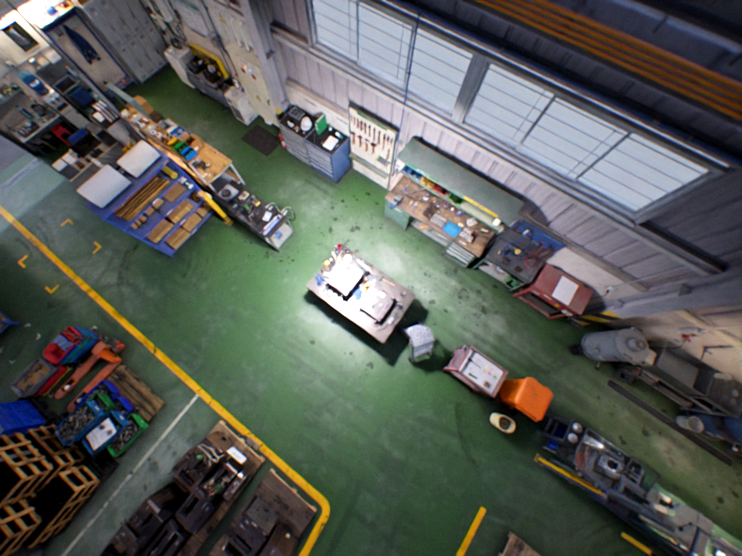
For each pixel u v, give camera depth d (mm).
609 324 5711
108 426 4809
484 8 2640
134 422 5129
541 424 5267
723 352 4506
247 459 4605
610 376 5515
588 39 2315
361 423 5278
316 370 5559
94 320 5858
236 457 4456
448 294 6011
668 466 5059
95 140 6038
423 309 5916
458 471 5044
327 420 5294
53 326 5823
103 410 4914
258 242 6377
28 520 4175
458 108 4006
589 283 5127
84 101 6889
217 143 7196
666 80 2238
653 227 3769
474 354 4868
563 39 2410
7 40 5781
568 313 5135
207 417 5312
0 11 5387
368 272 5399
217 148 7150
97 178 4340
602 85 2925
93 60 6944
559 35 2405
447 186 4664
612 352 5017
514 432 5228
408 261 6235
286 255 6282
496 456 5113
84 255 6290
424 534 4771
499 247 5536
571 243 4818
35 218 6569
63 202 6694
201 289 6053
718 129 2658
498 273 5939
